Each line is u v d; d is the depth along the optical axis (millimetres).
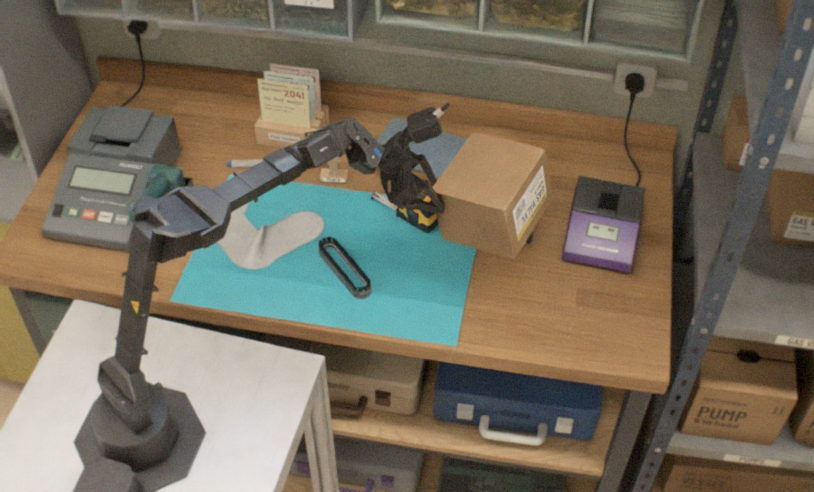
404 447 2053
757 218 1829
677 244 2248
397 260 1842
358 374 2008
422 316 1752
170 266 1831
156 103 2158
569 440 2028
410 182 1521
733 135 1861
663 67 1931
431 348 1713
